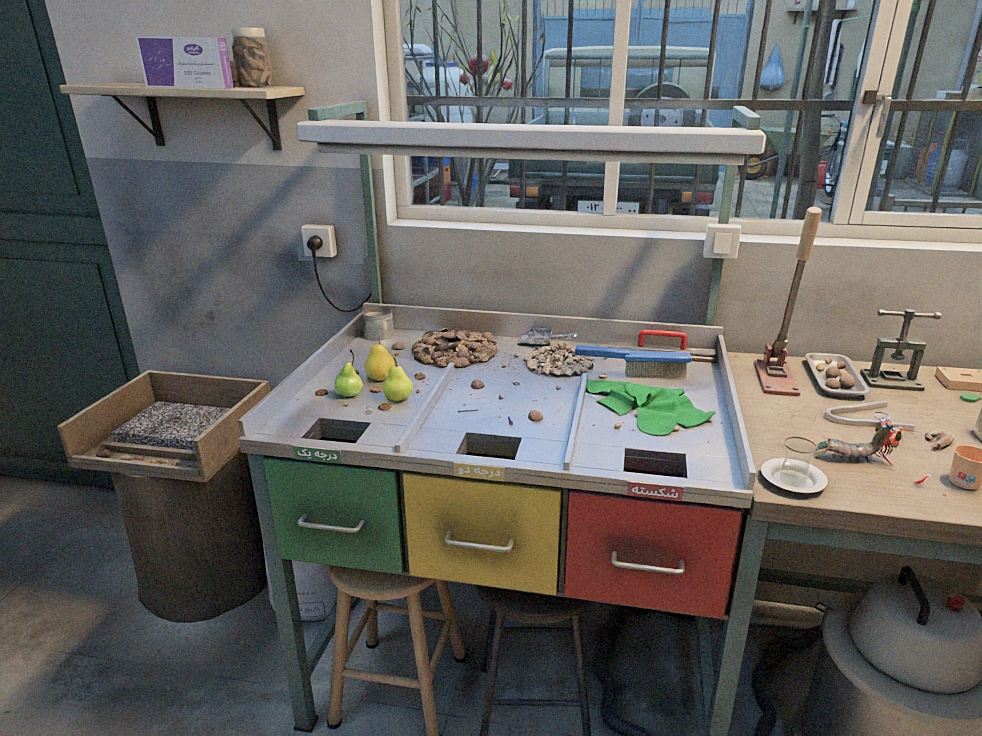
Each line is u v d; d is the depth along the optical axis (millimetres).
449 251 1931
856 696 1480
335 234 1975
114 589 2265
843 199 1761
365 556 1484
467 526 1398
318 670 1968
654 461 1410
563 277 1901
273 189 1954
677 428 1464
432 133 1456
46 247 2378
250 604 2201
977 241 1745
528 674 1955
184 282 2136
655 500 1296
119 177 2029
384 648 2039
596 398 1608
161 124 1937
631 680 1938
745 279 1810
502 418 1519
